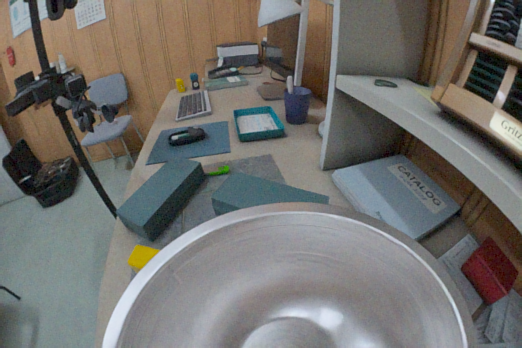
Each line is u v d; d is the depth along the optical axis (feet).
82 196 4.765
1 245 2.900
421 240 0.896
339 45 0.913
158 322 0.455
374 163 1.326
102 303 0.682
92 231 3.822
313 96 2.674
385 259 0.536
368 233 0.543
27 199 4.579
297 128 1.923
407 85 0.930
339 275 0.676
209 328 0.596
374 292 0.587
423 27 0.902
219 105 2.512
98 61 4.465
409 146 1.395
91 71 4.538
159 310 0.464
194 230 0.552
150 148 1.765
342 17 0.822
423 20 0.871
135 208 0.985
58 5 1.019
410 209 0.980
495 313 0.430
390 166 1.292
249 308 0.691
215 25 4.926
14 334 1.339
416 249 0.451
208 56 5.417
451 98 0.505
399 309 0.494
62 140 5.331
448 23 0.749
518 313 0.354
